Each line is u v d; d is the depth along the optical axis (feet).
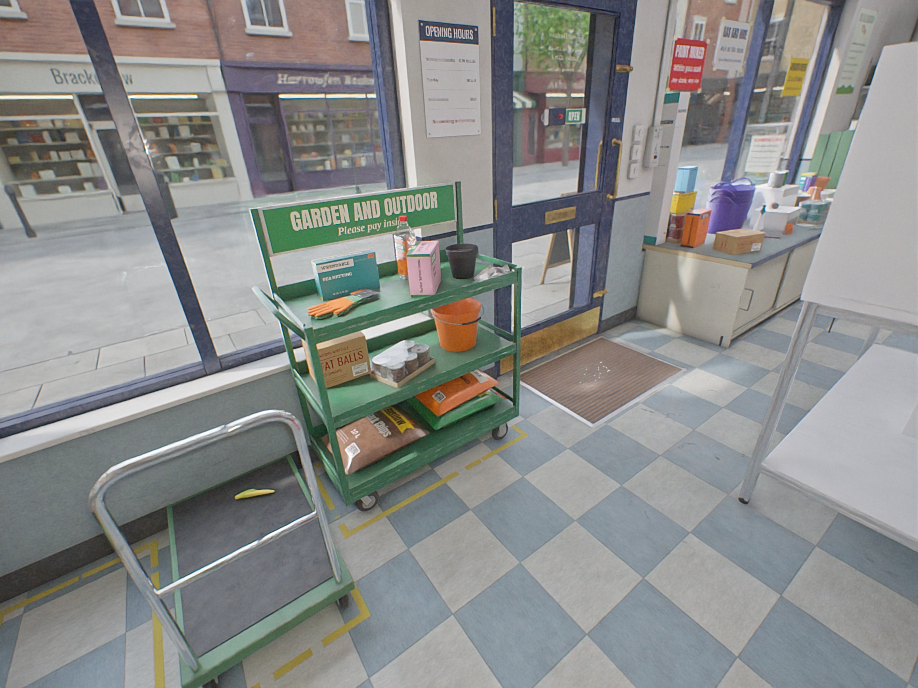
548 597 4.577
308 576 4.360
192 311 5.275
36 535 4.829
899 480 4.827
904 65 3.304
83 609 4.734
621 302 10.372
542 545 5.151
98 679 4.095
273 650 4.246
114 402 5.122
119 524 5.313
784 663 3.912
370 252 5.448
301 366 5.857
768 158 16.156
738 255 8.935
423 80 5.646
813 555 4.849
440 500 5.869
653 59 8.122
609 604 4.476
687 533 5.194
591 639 4.181
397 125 5.990
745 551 4.938
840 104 14.134
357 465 5.546
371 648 4.214
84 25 3.951
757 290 9.399
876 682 3.745
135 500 5.327
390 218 5.857
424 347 5.898
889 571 4.635
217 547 4.735
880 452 5.235
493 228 7.225
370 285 5.581
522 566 4.918
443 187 6.179
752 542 5.037
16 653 4.351
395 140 6.046
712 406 7.453
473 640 4.230
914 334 3.749
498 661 4.051
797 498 5.577
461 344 6.172
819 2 12.044
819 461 5.155
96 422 4.778
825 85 13.434
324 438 6.110
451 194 6.298
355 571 4.974
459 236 6.611
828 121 14.029
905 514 4.421
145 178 4.580
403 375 5.467
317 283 5.317
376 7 5.328
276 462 5.945
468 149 6.419
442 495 5.948
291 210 5.074
